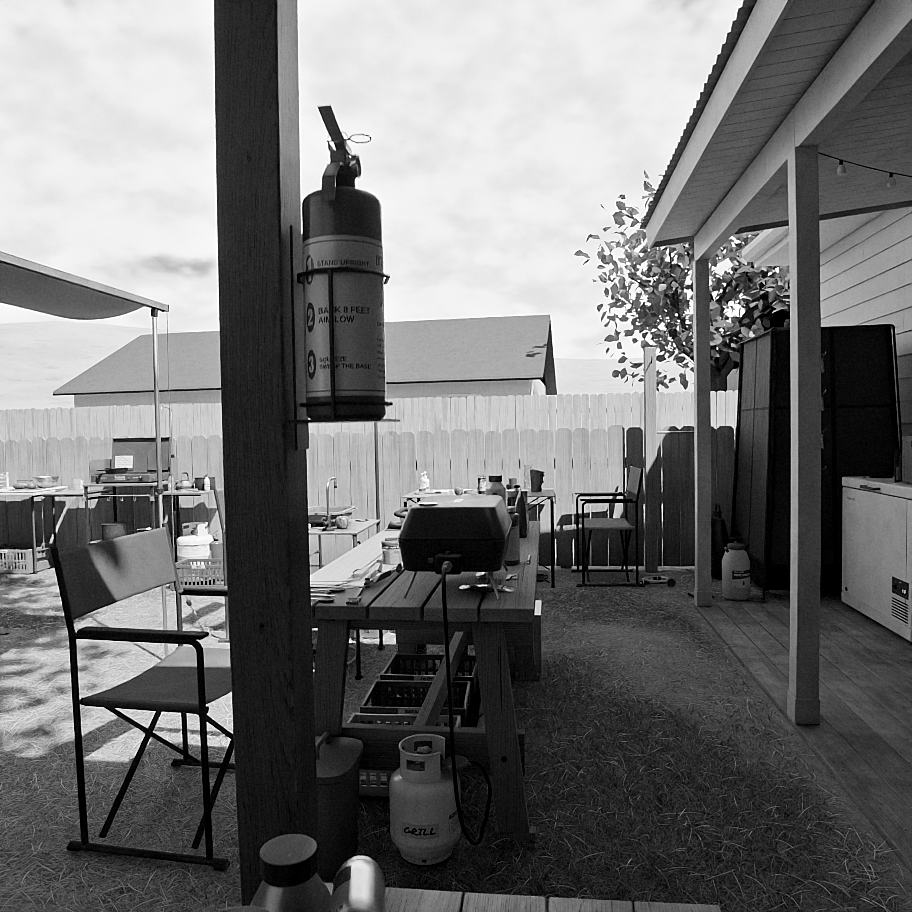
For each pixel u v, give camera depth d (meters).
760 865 1.950
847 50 2.286
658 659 3.749
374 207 0.954
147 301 3.656
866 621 4.320
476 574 2.280
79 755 2.053
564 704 3.167
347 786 1.950
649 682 3.413
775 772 2.484
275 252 0.950
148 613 4.921
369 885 0.856
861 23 2.174
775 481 4.968
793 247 2.825
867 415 4.890
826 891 1.826
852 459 4.902
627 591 5.318
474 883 1.909
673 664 3.663
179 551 6.238
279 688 0.974
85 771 2.584
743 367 5.718
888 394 4.871
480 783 2.471
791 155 2.814
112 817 2.127
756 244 6.802
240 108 0.948
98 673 3.669
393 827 2.008
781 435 4.963
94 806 2.329
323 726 2.163
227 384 0.966
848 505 4.587
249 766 0.985
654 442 5.910
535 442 6.179
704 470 4.757
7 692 3.400
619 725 2.892
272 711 0.977
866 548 4.325
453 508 2.001
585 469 6.135
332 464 6.415
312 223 0.940
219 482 6.559
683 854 2.016
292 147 0.996
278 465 0.961
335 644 2.147
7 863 2.001
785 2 2.027
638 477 5.676
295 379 0.974
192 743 2.824
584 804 2.295
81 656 3.957
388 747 2.179
